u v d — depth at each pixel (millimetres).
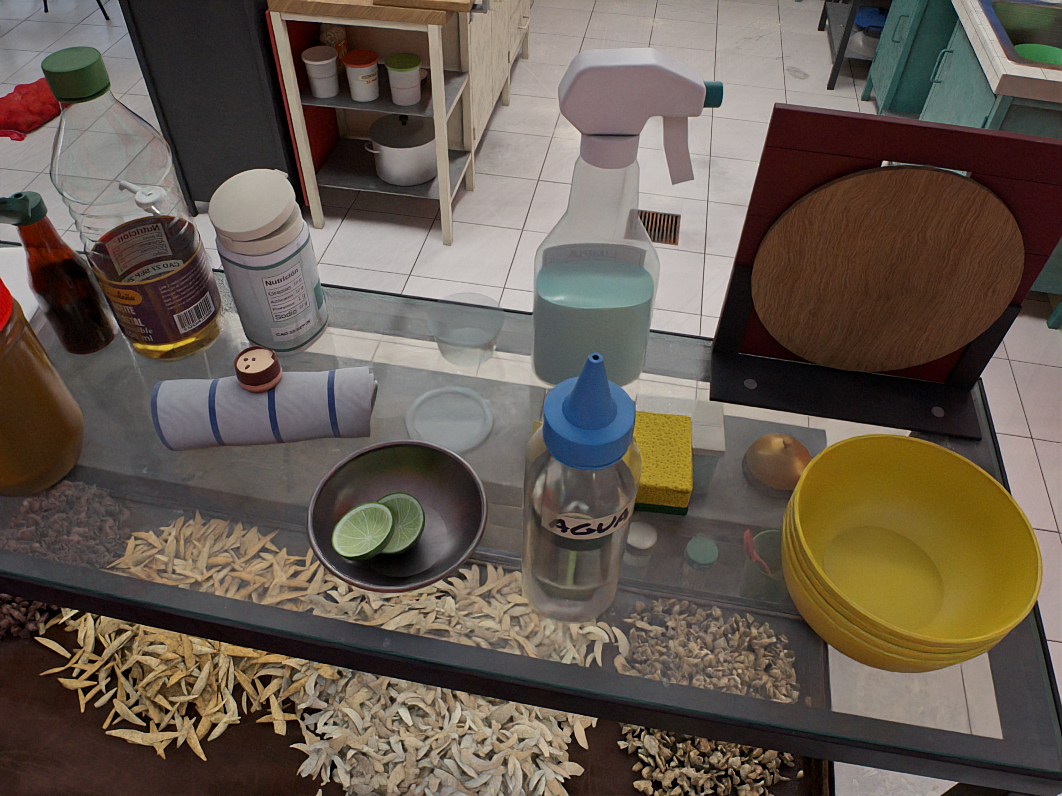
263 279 565
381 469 534
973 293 537
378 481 534
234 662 870
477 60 2908
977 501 466
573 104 446
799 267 550
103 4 4428
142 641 860
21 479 511
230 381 544
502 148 3418
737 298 584
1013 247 505
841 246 531
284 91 2613
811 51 4106
